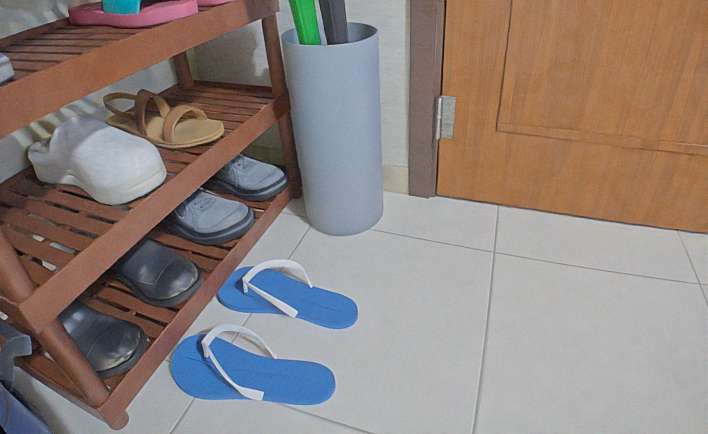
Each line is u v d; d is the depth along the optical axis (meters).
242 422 0.532
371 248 0.836
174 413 0.539
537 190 0.889
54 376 0.516
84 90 0.425
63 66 0.397
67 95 0.406
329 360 0.619
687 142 0.739
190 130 0.710
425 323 0.675
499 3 0.730
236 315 0.696
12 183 0.589
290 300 0.705
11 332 0.432
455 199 0.973
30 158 0.577
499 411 0.538
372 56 0.719
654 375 0.561
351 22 0.812
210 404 0.554
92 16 0.604
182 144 0.670
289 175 0.961
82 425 0.508
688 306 0.664
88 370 0.457
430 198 0.979
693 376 0.549
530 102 0.800
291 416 0.541
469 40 0.779
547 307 0.691
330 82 0.695
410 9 0.774
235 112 0.804
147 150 0.543
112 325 0.552
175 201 0.587
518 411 0.536
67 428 0.500
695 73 0.678
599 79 0.739
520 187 0.898
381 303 0.714
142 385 0.545
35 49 0.507
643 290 0.706
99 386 0.473
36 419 0.341
